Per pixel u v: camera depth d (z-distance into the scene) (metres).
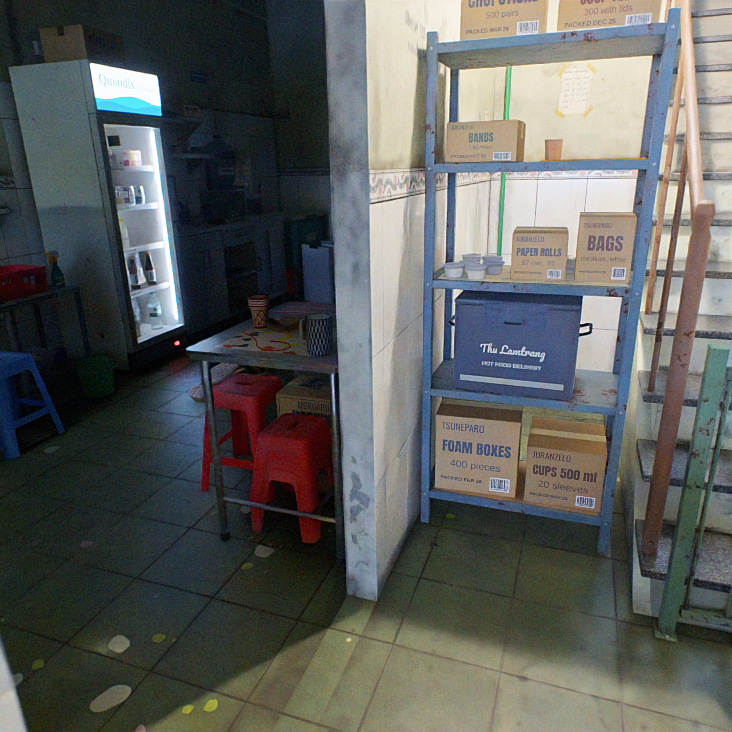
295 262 5.895
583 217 1.769
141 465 2.698
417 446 2.148
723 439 1.986
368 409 1.613
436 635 1.687
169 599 1.853
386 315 1.641
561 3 1.598
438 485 2.186
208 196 5.234
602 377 2.101
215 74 5.348
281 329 2.053
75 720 1.451
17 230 3.617
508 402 1.955
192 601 1.842
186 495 2.442
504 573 1.936
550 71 2.938
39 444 2.930
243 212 5.473
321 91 6.124
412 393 2.004
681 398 1.570
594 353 3.306
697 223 1.434
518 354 1.909
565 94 2.946
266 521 2.250
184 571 1.980
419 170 1.812
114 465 2.704
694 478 1.506
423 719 1.433
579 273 1.824
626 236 1.747
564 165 1.671
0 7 3.382
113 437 2.989
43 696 1.519
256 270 5.299
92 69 3.263
